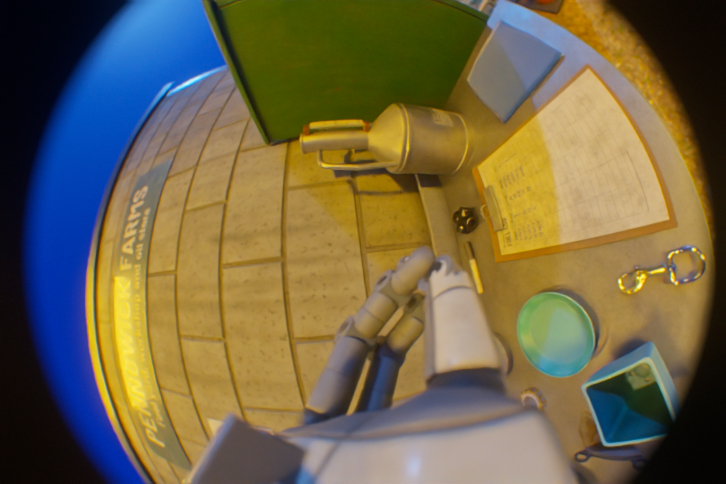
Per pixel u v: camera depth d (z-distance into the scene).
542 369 0.171
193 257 0.401
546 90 0.116
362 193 0.503
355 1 0.133
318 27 0.180
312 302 0.425
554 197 0.168
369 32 0.207
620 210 0.074
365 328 0.082
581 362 0.110
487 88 0.218
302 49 0.224
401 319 0.092
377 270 0.461
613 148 0.062
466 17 0.144
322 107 0.407
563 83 0.086
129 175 0.406
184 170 0.458
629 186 0.056
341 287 0.441
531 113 0.161
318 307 0.424
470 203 0.383
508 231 0.275
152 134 0.476
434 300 0.056
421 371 0.414
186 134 0.493
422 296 0.092
